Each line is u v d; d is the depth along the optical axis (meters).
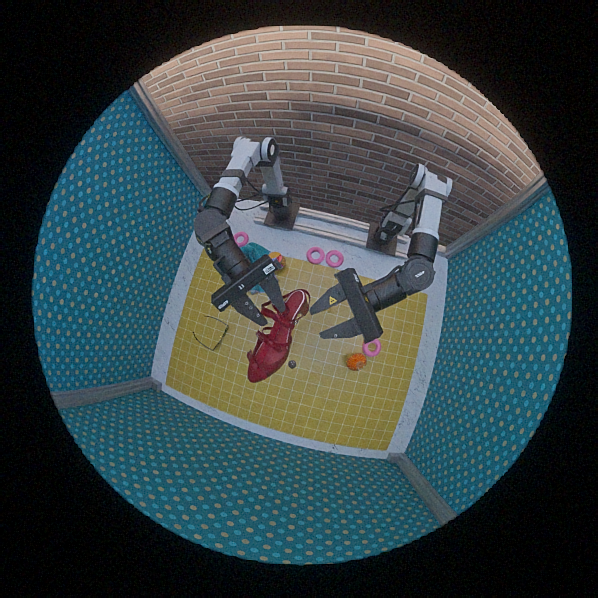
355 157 1.002
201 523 0.192
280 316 0.406
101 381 0.453
